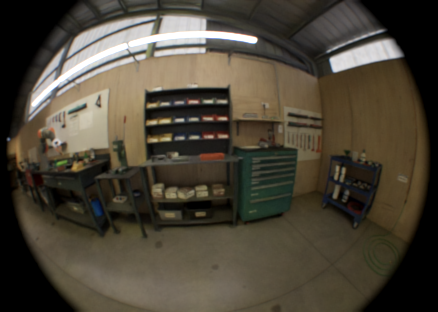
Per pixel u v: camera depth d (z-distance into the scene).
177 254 1.053
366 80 0.774
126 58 1.388
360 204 1.048
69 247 0.527
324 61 1.635
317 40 1.300
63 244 0.491
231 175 1.854
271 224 1.503
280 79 1.712
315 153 2.044
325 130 1.944
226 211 1.709
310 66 1.898
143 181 1.259
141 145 1.575
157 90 1.306
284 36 1.649
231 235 1.377
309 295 0.411
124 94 1.390
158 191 1.391
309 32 1.224
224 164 1.809
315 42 1.386
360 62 0.810
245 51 1.706
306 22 1.004
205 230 1.480
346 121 1.413
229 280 0.760
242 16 1.424
